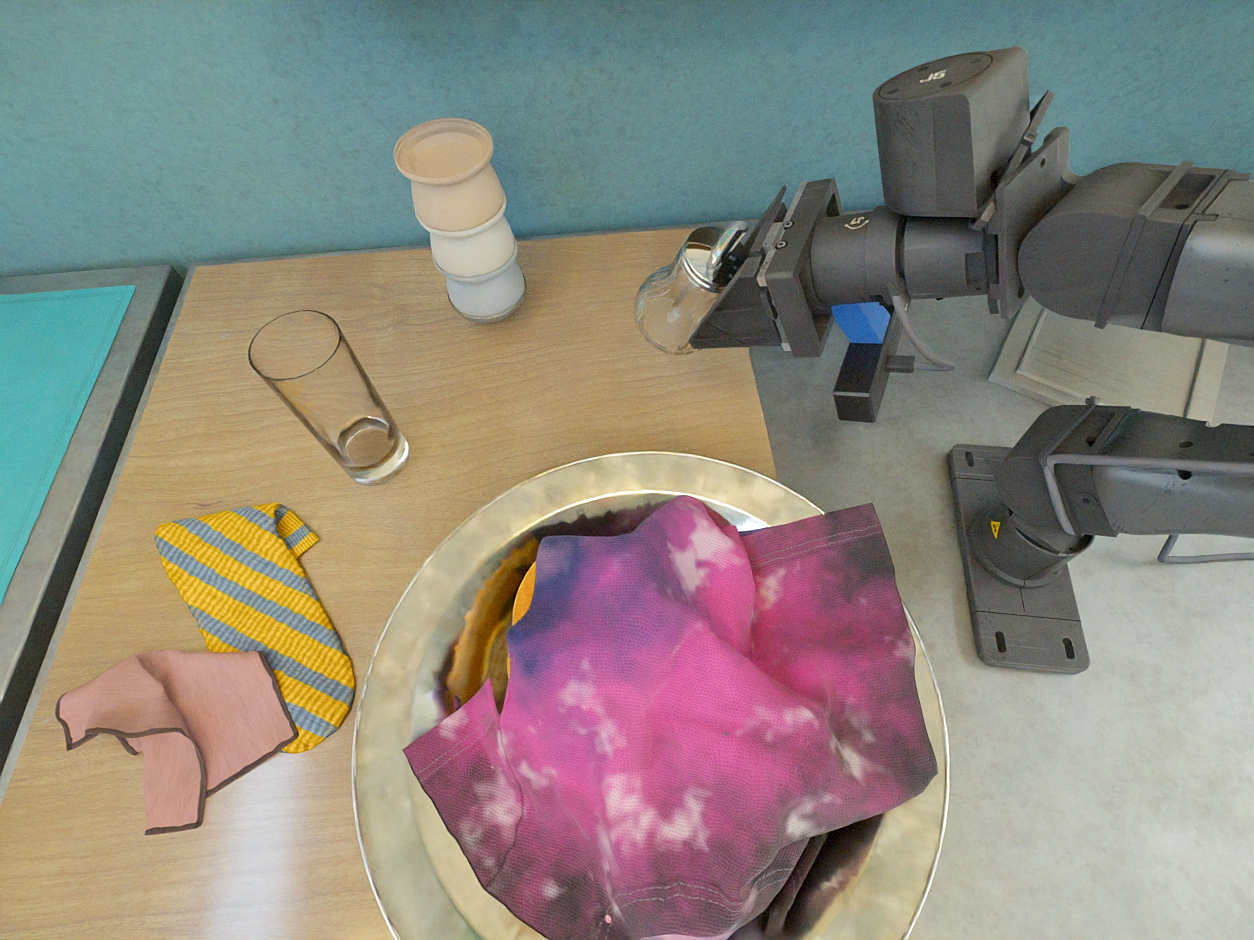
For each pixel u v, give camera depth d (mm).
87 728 457
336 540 545
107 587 528
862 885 359
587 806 370
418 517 554
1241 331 285
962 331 648
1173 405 586
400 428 600
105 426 612
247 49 563
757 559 467
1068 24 607
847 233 401
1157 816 434
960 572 522
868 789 361
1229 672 479
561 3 554
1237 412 593
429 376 630
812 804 351
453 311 673
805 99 646
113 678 473
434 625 438
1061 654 475
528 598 397
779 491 477
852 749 381
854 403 443
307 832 437
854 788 357
